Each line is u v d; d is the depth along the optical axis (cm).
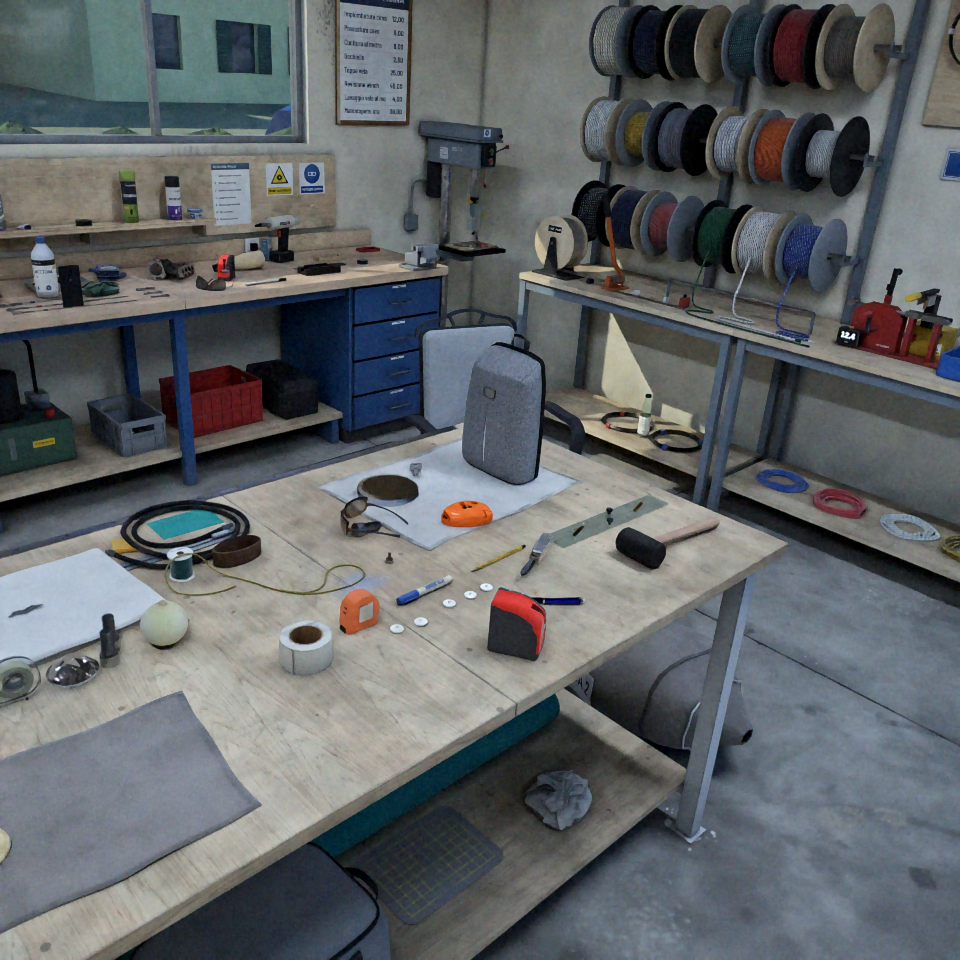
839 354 355.0
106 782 123.6
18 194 377.3
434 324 479.5
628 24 420.6
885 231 385.2
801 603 350.9
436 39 498.8
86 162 391.7
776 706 290.9
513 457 217.9
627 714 256.9
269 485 214.0
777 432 440.0
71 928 103.1
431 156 510.9
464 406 340.0
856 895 223.7
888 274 388.8
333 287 423.1
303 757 130.8
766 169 386.7
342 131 477.5
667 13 402.8
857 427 416.2
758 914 216.8
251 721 137.2
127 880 109.6
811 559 384.8
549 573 183.8
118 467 389.1
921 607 353.6
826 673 309.2
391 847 207.7
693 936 210.0
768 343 371.9
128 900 107.0
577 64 479.9
